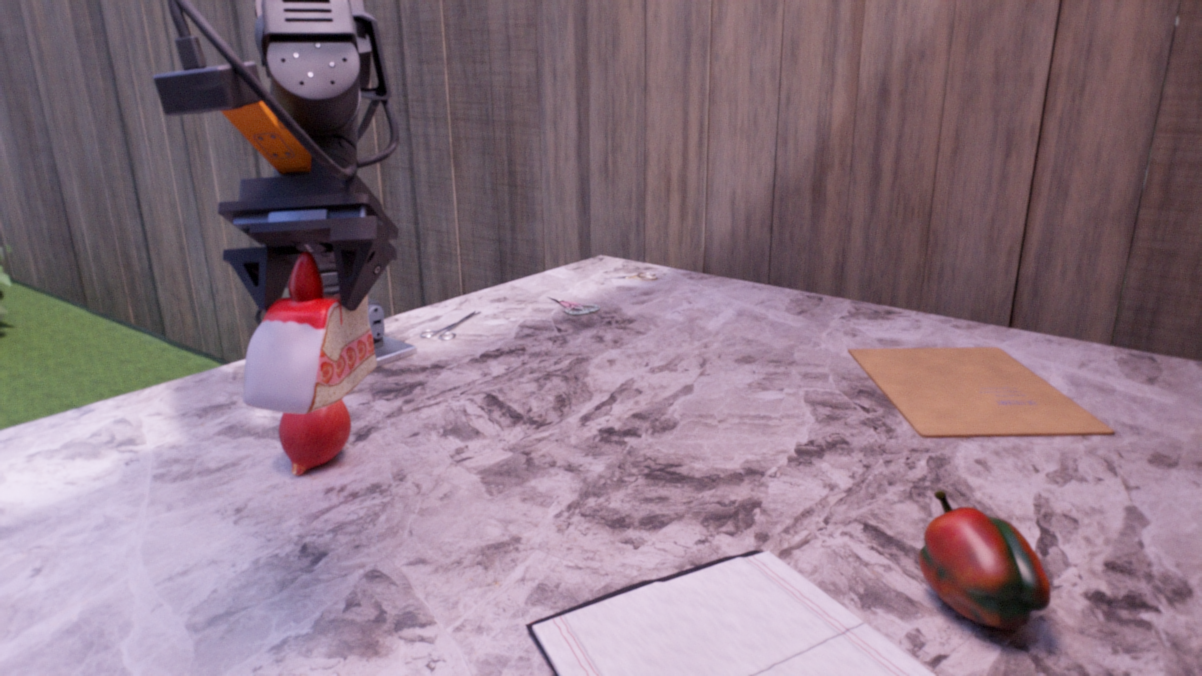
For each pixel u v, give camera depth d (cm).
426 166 217.9
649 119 172.1
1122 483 80.0
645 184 177.1
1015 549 58.9
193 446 89.3
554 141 190.1
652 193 176.6
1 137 396.3
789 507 76.2
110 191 339.1
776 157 157.8
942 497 63.6
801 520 74.1
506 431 92.2
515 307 137.9
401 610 62.5
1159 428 91.6
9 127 386.8
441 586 65.3
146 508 77.0
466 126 205.8
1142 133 121.8
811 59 148.6
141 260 339.1
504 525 73.7
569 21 178.6
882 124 143.8
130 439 91.1
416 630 60.3
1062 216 131.0
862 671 54.7
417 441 90.0
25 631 60.5
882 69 141.3
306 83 52.7
